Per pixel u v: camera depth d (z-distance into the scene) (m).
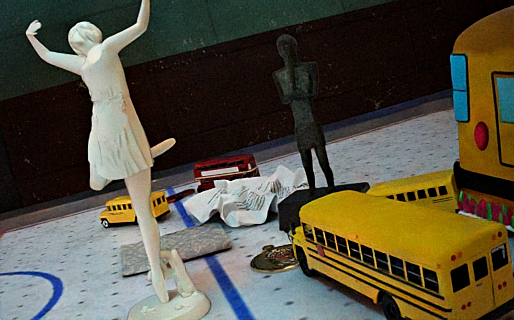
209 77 1.691
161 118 1.684
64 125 1.660
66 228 0.995
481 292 0.306
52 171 1.663
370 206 0.421
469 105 0.482
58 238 0.931
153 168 1.688
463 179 0.502
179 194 1.007
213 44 1.687
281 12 1.701
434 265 0.307
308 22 1.709
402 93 1.746
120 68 0.485
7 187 1.205
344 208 0.437
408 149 0.892
